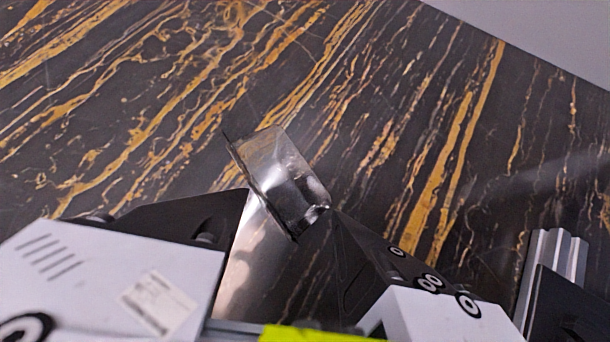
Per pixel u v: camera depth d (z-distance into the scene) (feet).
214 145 0.862
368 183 0.860
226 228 0.243
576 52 1.089
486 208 0.865
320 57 1.059
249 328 0.196
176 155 0.836
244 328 0.194
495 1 1.099
